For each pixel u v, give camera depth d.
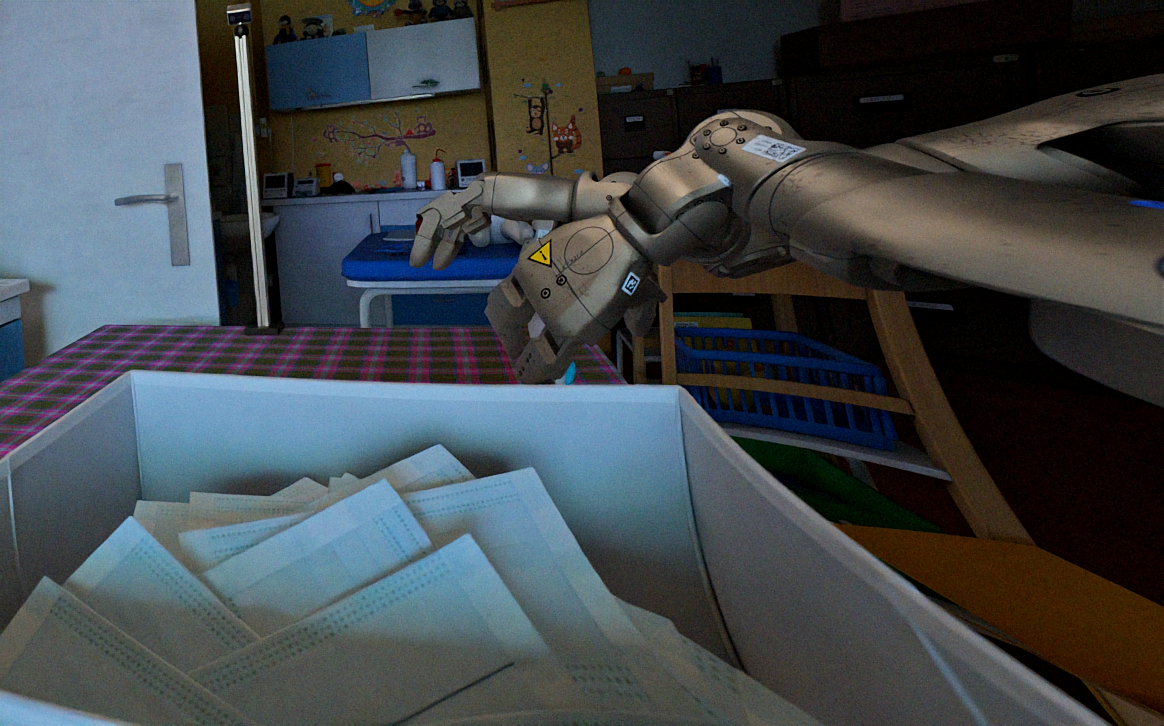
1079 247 0.372
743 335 1.977
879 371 1.717
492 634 0.269
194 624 0.309
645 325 0.566
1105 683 1.446
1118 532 2.327
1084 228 0.376
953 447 1.675
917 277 0.406
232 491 0.524
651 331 2.458
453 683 0.262
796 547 0.300
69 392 1.067
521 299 0.579
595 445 0.422
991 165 0.598
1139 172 0.628
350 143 4.954
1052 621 1.510
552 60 3.606
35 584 0.423
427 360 1.083
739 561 0.355
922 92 3.324
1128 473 2.666
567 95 3.581
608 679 0.278
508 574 0.311
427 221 0.704
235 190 4.619
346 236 4.391
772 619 0.344
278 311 4.990
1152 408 3.209
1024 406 3.061
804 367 1.751
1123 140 0.591
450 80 4.331
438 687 0.262
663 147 3.657
